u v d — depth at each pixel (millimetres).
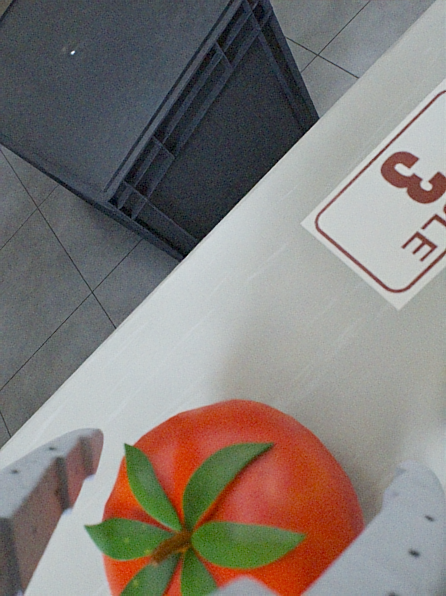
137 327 159
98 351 164
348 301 129
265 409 98
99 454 110
